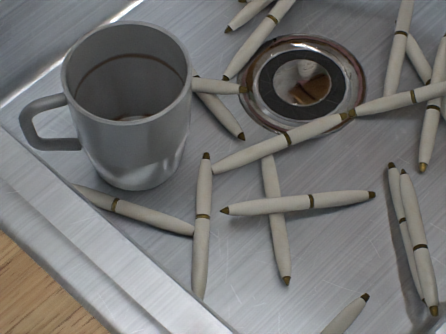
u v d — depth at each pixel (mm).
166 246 727
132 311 510
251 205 717
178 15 833
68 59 697
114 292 516
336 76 800
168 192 750
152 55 731
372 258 721
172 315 510
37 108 691
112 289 517
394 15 831
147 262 525
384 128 776
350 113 778
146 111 773
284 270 707
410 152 765
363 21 828
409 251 714
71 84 708
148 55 733
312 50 814
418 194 746
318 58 809
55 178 551
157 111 769
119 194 749
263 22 808
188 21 830
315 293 708
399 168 758
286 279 705
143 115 776
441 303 703
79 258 526
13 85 794
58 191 547
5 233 537
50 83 800
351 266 718
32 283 523
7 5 746
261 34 804
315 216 738
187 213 741
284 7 811
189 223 736
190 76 688
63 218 539
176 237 731
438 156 763
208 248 715
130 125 670
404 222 724
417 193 747
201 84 775
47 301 518
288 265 709
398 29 801
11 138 565
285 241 717
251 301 705
